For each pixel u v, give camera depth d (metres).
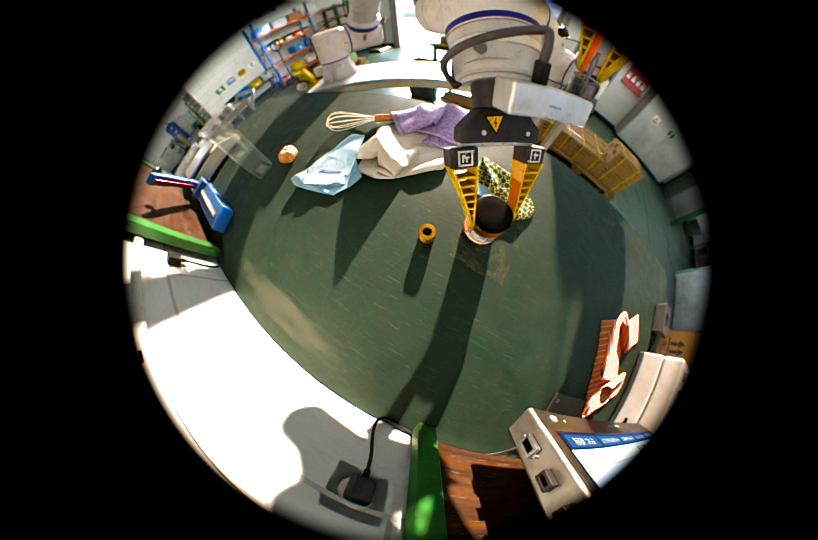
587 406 0.201
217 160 0.382
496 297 0.280
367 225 0.314
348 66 0.481
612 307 0.259
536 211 0.312
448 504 0.073
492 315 0.274
